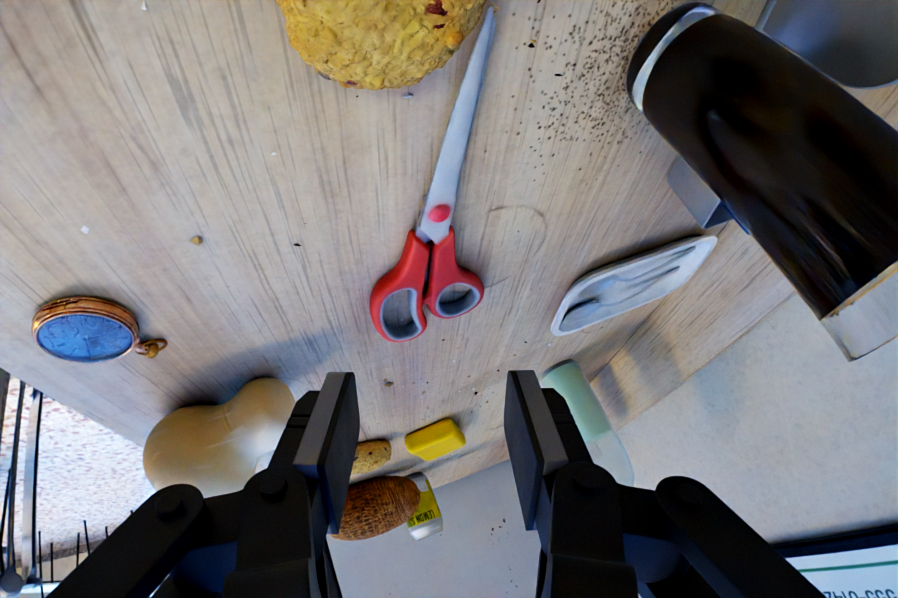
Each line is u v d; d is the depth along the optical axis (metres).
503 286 0.306
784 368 0.387
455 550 1.031
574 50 0.163
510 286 0.310
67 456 2.007
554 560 0.056
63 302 0.158
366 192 0.187
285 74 0.130
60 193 0.126
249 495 0.070
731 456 0.479
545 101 0.181
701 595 0.070
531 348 0.439
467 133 0.172
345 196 0.184
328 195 0.180
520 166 0.210
